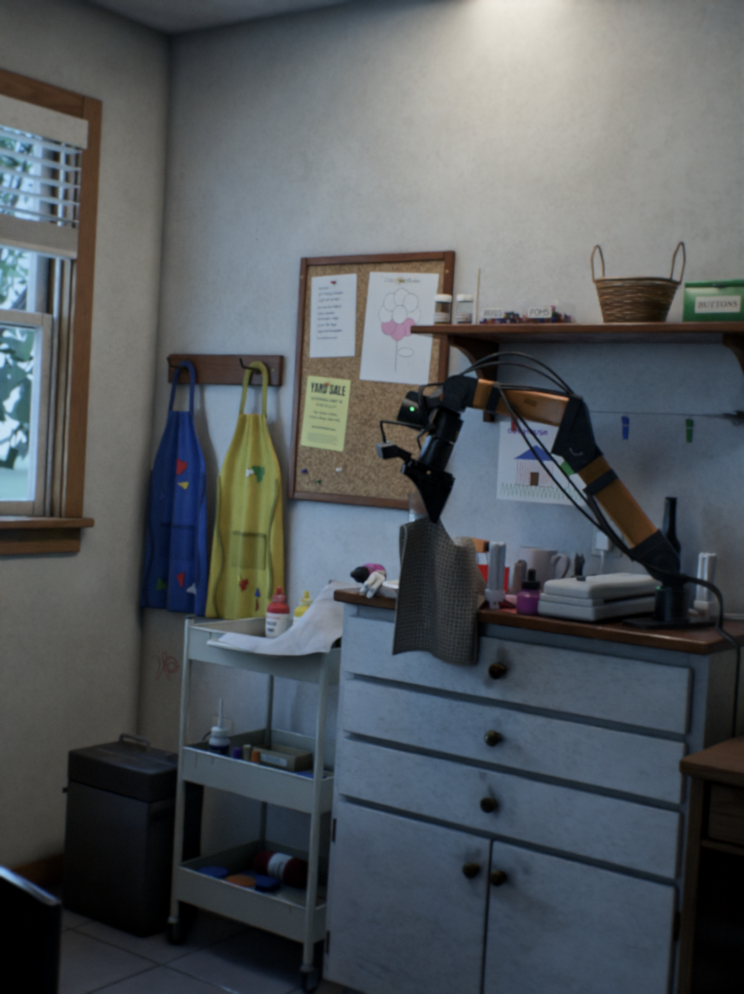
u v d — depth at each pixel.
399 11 3.163
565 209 2.899
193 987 2.879
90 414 3.476
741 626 2.501
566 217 2.898
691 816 2.095
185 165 3.583
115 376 3.537
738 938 2.258
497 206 3.002
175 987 2.874
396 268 3.154
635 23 2.801
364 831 2.704
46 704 3.426
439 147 3.095
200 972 2.962
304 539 3.337
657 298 2.604
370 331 3.198
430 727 2.608
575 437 2.432
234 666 2.989
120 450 3.571
